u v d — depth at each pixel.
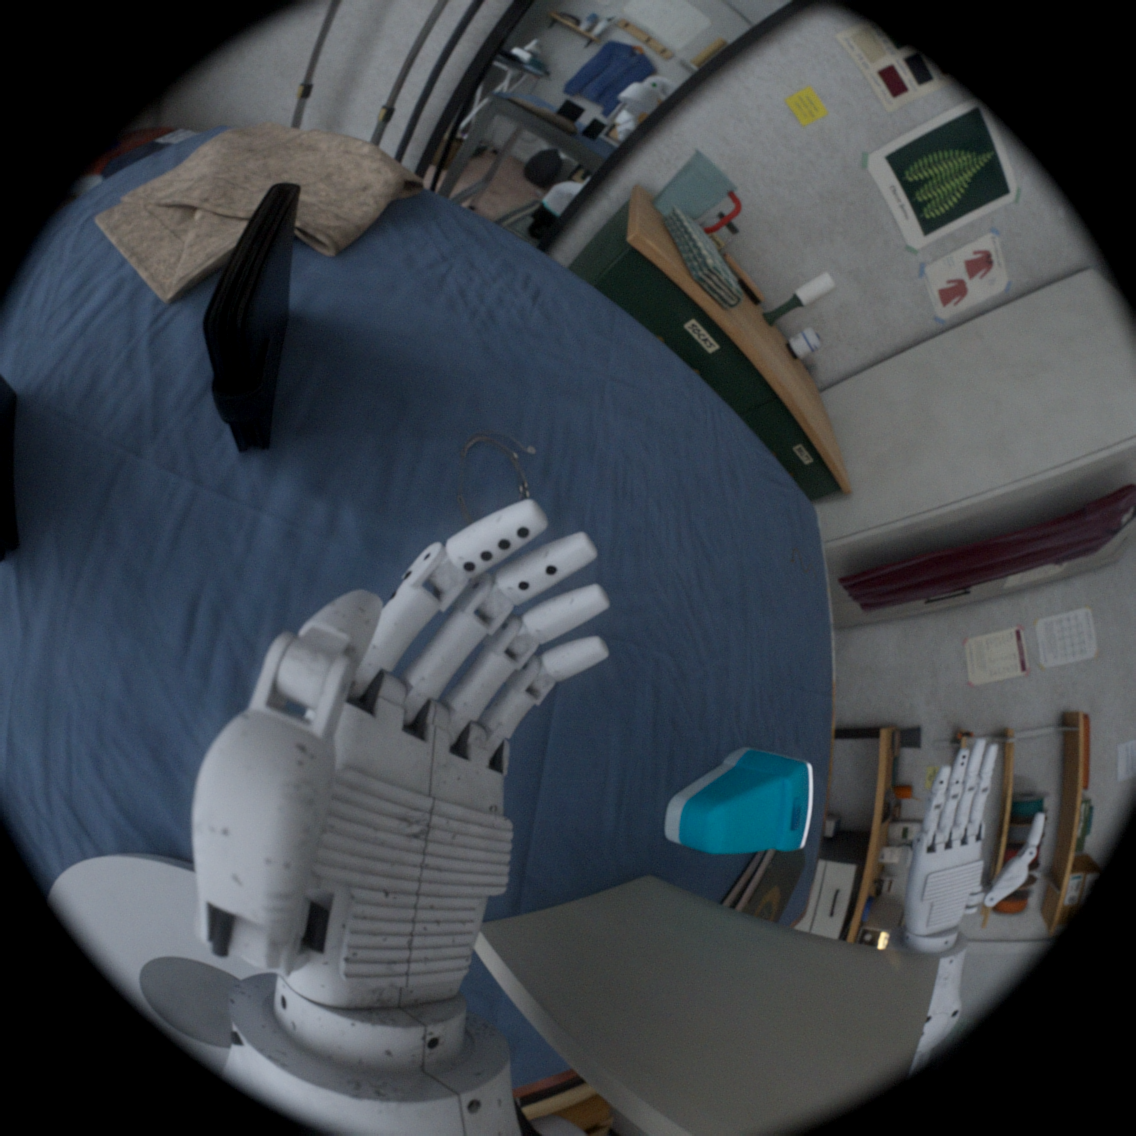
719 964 0.102
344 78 0.247
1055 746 0.439
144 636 0.092
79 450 0.073
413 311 0.216
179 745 0.091
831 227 0.503
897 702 1.148
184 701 0.098
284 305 0.133
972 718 0.819
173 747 0.088
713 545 0.361
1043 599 0.659
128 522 0.094
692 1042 0.054
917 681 1.100
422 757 0.093
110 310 0.077
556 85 0.335
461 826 0.087
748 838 0.205
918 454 0.656
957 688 0.925
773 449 0.731
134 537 0.095
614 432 0.309
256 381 0.102
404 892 0.062
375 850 0.063
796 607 0.475
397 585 0.175
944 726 0.917
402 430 0.195
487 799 0.105
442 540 0.196
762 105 0.295
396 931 0.054
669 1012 0.074
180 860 0.068
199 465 0.121
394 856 0.066
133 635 0.088
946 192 0.255
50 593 0.058
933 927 0.097
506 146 0.479
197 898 0.060
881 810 0.769
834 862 0.814
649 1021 0.070
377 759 0.079
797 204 0.486
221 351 0.078
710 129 0.386
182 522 0.113
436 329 0.225
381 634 0.095
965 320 0.513
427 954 0.055
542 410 0.265
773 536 0.475
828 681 0.519
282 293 0.120
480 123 0.421
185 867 0.064
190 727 0.097
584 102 0.370
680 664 0.286
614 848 0.206
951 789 0.154
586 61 0.276
